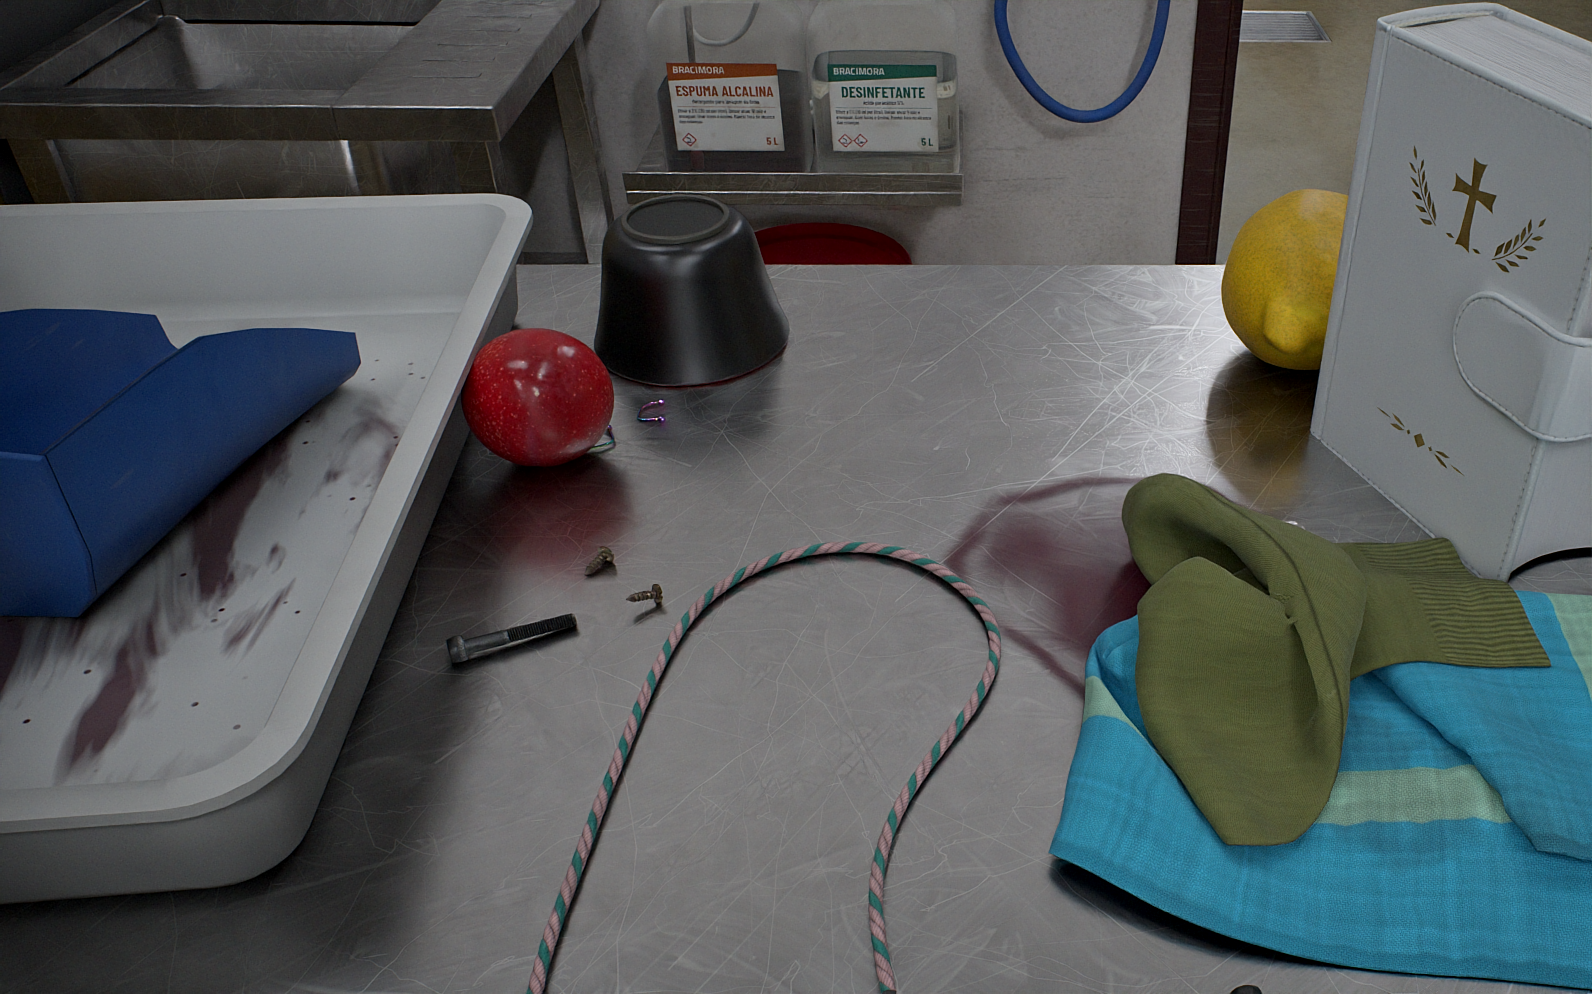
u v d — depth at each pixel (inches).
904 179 70.25
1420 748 15.84
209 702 16.53
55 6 64.03
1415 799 15.32
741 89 67.83
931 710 16.91
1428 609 17.60
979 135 81.32
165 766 15.70
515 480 20.59
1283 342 21.83
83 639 17.37
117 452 17.09
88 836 13.46
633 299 22.37
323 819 15.29
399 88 58.88
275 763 13.35
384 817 15.33
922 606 18.49
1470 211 17.65
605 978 13.75
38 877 13.82
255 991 13.53
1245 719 16.01
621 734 16.45
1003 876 14.90
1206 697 15.93
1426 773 15.53
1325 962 14.13
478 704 16.79
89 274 23.62
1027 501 20.46
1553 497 18.92
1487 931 14.36
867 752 16.32
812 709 16.87
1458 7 19.06
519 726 16.51
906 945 14.16
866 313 25.08
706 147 69.49
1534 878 14.72
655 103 79.17
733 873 14.84
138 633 17.48
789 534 19.70
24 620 17.62
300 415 21.09
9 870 13.69
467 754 16.12
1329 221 22.28
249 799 13.69
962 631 18.11
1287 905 14.51
